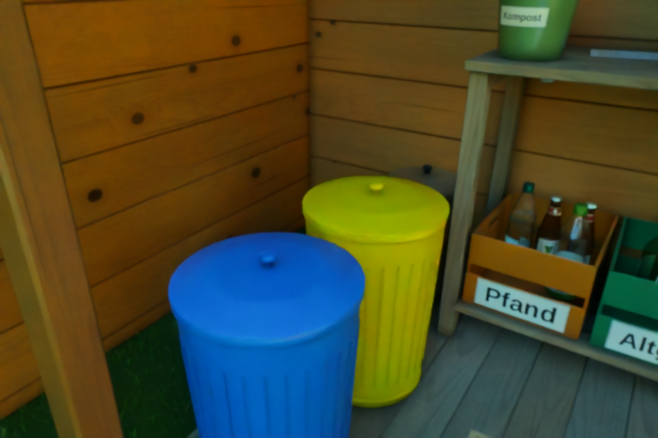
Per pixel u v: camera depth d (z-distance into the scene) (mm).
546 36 1163
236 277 867
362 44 1798
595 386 1373
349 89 1891
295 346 781
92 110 1254
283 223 2061
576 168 1561
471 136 1282
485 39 1569
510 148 1587
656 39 1341
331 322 792
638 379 1398
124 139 1348
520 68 1149
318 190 1242
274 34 1738
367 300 1136
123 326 1505
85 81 1223
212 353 798
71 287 799
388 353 1213
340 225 1081
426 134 1791
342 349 857
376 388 1262
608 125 1472
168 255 1580
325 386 854
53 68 1152
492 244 1373
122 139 1343
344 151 2004
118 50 1272
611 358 1280
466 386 1366
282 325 775
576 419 1271
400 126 1832
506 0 1177
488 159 1700
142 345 1497
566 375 1408
